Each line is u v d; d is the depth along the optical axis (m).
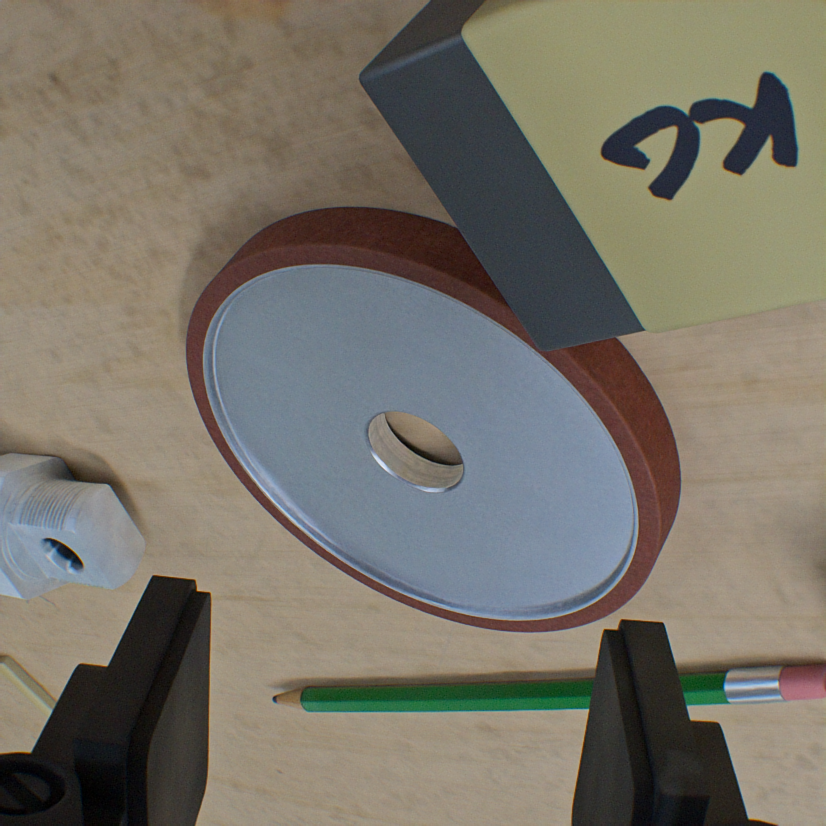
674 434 0.236
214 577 0.352
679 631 0.275
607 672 0.154
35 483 0.336
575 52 0.158
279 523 0.318
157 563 0.362
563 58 0.160
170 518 0.341
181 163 0.246
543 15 0.157
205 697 0.164
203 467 0.316
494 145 0.175
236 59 0.222
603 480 0.238
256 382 0.265
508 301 0.194
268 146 0.233
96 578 0.329
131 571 0.334
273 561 0.331
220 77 0.226
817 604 0.249
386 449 0.266
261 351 0.258
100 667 0.154
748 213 0.163
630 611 0.278
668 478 0.235
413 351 0.237
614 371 0.223
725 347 0.216
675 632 0.276
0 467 0.337
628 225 0.173
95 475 0.344
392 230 0.225
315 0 0.205
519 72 0.164
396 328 0.235
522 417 0.236
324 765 0.405
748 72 0.149
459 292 0.219
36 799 0.120
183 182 0.250
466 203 0.185
